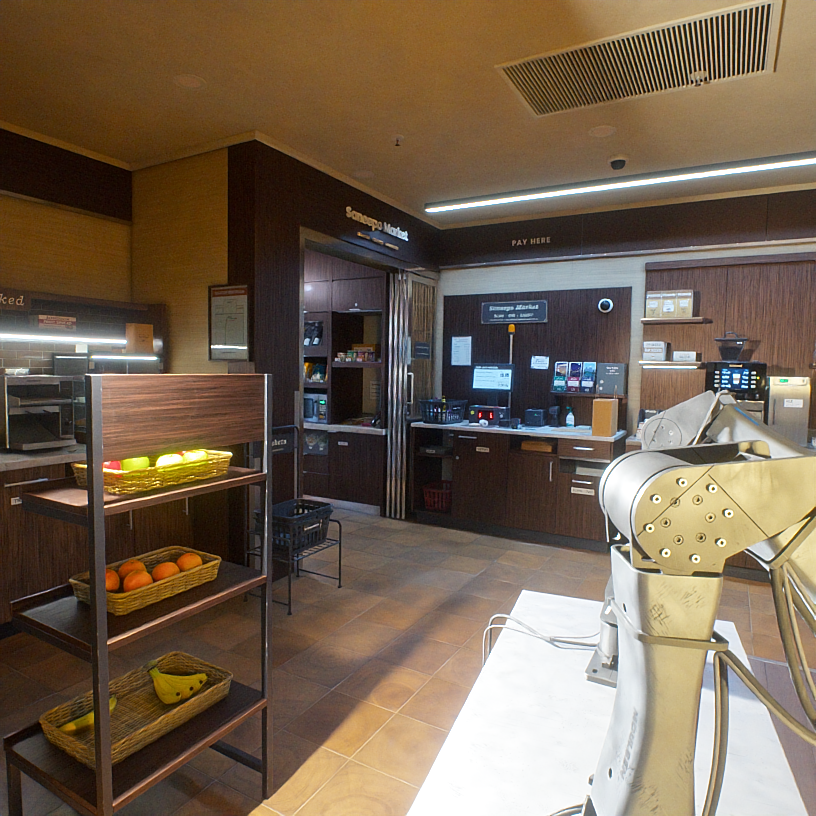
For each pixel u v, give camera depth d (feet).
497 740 2.346
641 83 8.740
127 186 12.699
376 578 12.281
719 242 14.067
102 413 4.177
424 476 17.222
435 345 18.153
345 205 13.501
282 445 11.624
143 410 4.472
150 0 6.917
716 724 1.146
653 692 1.177
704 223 14.210
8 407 10.703
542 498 14.761
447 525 16.425
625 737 1.260
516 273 16.763
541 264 16.382
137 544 11.082
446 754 2.255
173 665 6.286
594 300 15.658
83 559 10.142
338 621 10.165
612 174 12.891
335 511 17.905
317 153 11.959
